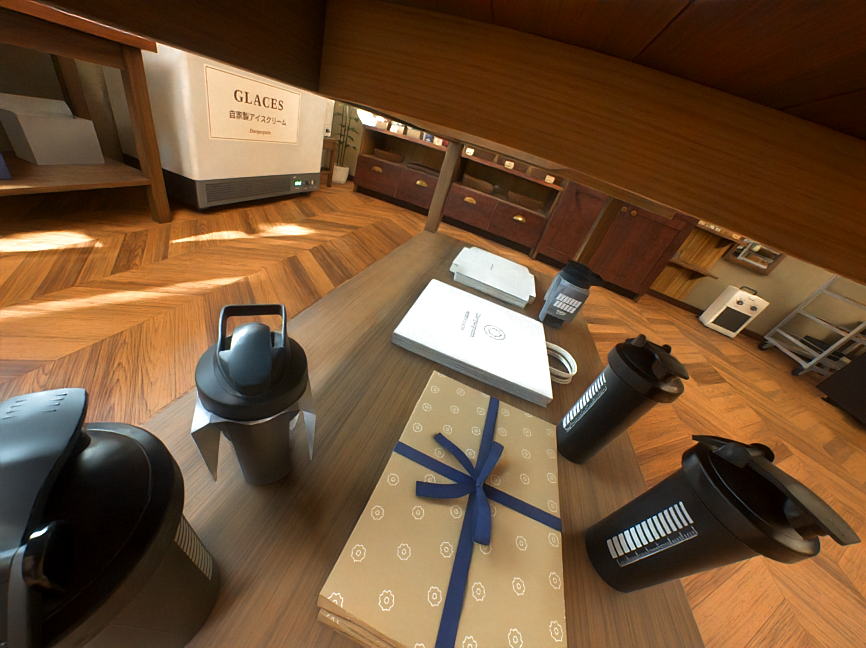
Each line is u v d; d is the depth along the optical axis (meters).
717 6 0.131
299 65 0.276
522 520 0.223
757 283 2.134
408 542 0.191
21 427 0.096
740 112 0.208
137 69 0.869
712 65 0.180
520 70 0.248
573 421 0.417
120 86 1.103
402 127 2.225
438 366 0.541
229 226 1.319
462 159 2.249
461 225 2.414
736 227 0.243
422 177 2.271
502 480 0.251
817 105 0.174
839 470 0.970
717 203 0.241
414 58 0.271
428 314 0.636
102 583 0.087
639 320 1.795
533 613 0.171
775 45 0.140
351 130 2.496
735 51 0.158
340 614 0.170
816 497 0.181
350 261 1.341
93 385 0.528
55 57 0.931
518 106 0.262
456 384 0.344
